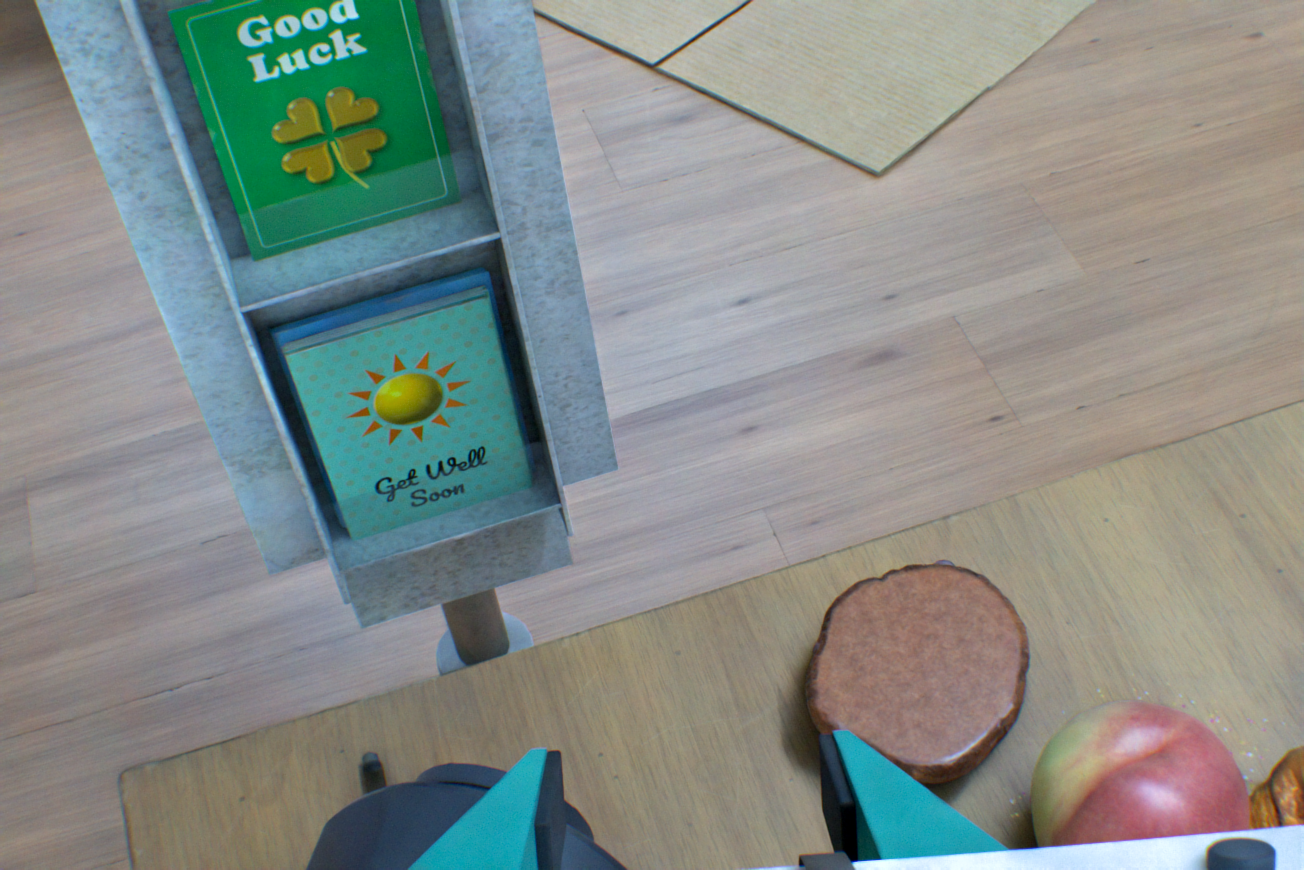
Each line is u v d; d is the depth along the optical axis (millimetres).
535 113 1046
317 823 740
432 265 1100
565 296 1151
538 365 1185
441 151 1032
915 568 759
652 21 2631
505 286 1119
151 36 934
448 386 1141
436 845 221
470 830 227
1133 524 802
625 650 785
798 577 802
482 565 1304
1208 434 833
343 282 1030
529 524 1289
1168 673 747
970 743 703
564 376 1199
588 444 1251
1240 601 768
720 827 721
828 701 719
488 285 1111
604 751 751
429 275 1105
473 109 976
